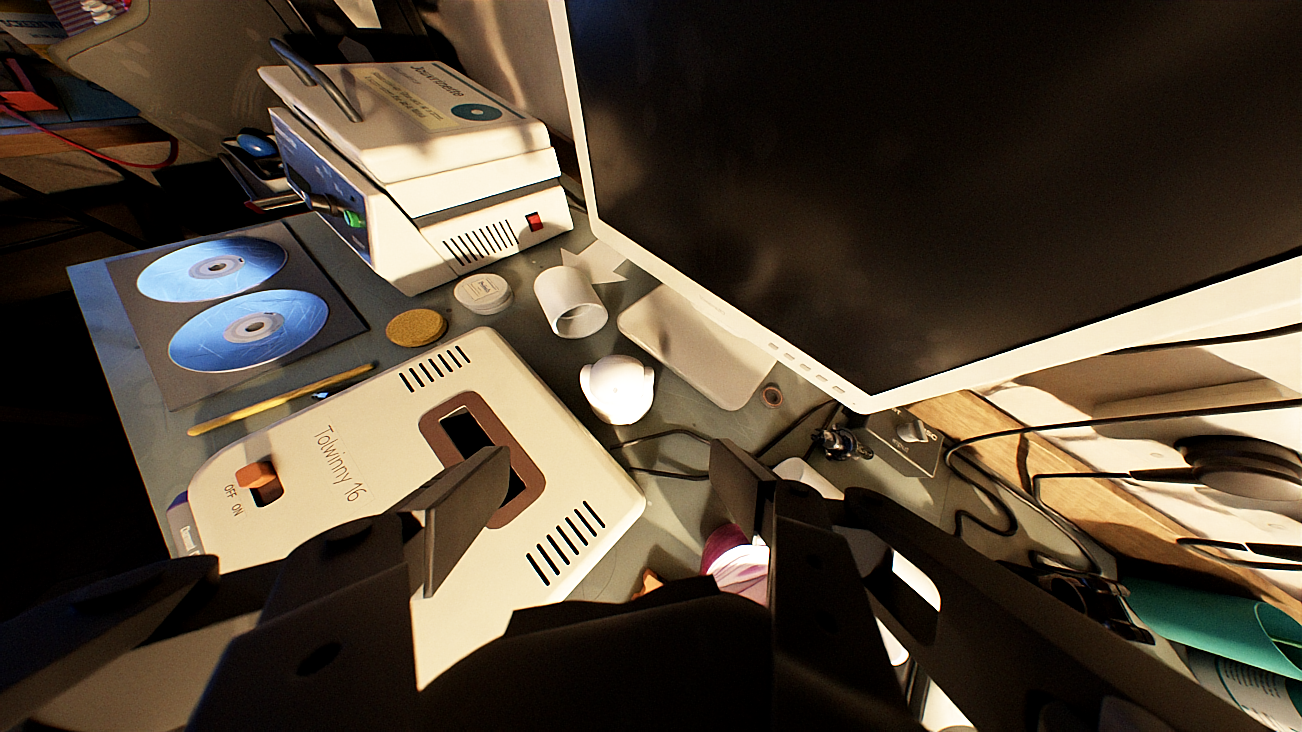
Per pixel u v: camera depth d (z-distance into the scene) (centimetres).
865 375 21.5
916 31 9.4
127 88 32.3
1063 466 26.6
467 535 6.4
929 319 15.6
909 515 5.8
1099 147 8.8
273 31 36.1
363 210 23.9
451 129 25.2
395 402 19.5
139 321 25.1
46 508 74.8
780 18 11.1
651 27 14.2
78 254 67.9
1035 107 9.0
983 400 30.3
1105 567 28.1
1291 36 6.3
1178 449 20.2
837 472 28.8
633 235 27.8
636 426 27.9
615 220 27.9
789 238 17.5
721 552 18.9
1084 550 28.4
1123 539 27.4
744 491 7.8
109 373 22.9
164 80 33.5
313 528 15.3
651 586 20.1
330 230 35.0
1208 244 8.8
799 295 20.1
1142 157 8.4
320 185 26.8
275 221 34.3
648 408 27.1
